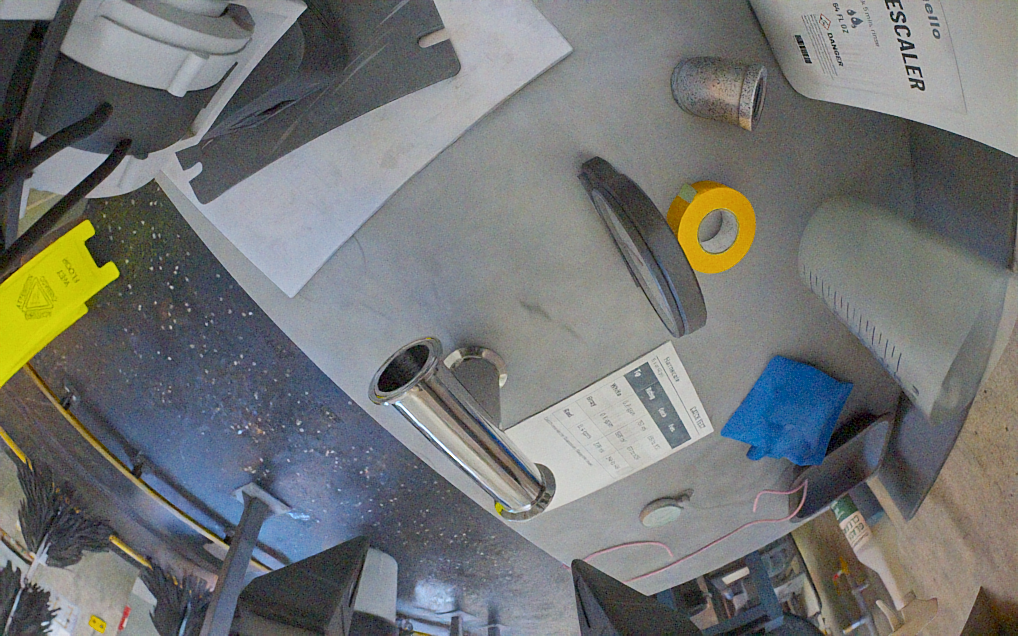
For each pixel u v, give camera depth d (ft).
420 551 7.019
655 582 1.913
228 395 4.809
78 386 4.757
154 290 3.913
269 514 6.186
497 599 8.599
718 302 0.943
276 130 0.619
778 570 6.336
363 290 0.893
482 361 0.966
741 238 0.781
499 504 0.923
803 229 0.838
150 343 4.320
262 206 0.721
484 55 0.604
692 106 0.647
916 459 1.157
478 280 0.892
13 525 5.700
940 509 1.050
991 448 0.668
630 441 1.187
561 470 1.243
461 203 0.801
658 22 0.607
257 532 5.601
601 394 1.075
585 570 0.438
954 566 0.863
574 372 1.037
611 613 0.332
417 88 0.605
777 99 0.674
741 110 0.554
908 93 0.329
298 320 0.926
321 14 0.475
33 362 4.455
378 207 0.744
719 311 0.958
